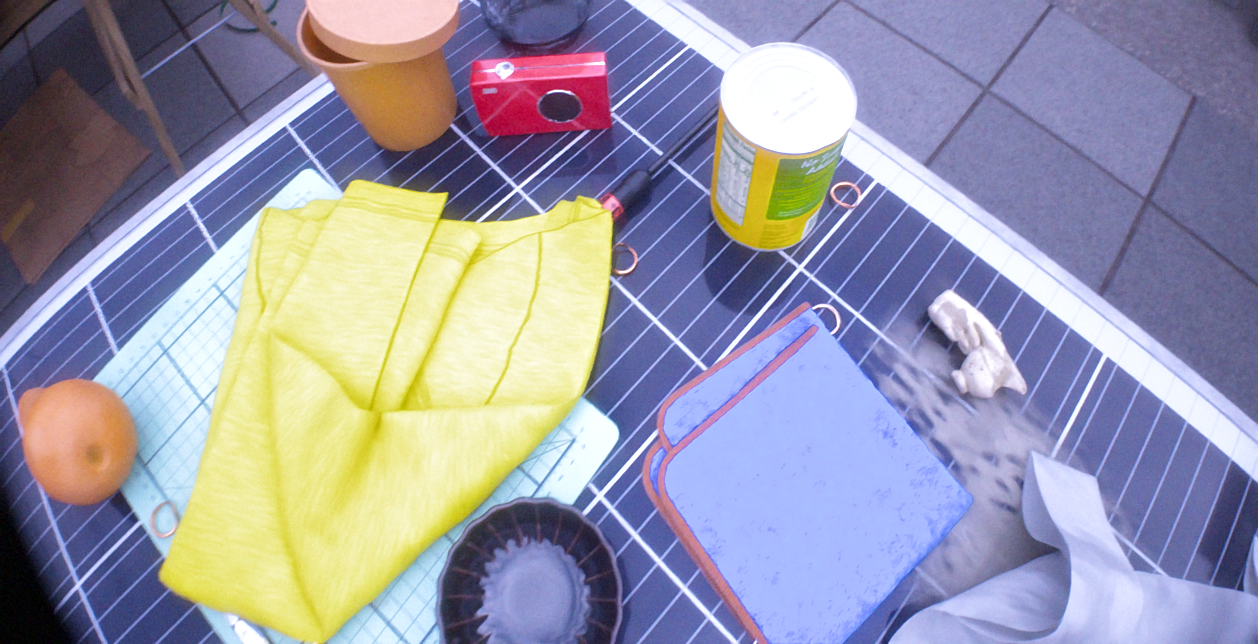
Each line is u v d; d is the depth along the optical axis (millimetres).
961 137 1451
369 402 344
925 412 357
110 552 313
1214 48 1612
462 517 318
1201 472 334
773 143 326
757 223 384
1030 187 1381
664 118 465
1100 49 1602
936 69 1556
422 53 378
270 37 1345
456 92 478
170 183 1402
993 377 348
